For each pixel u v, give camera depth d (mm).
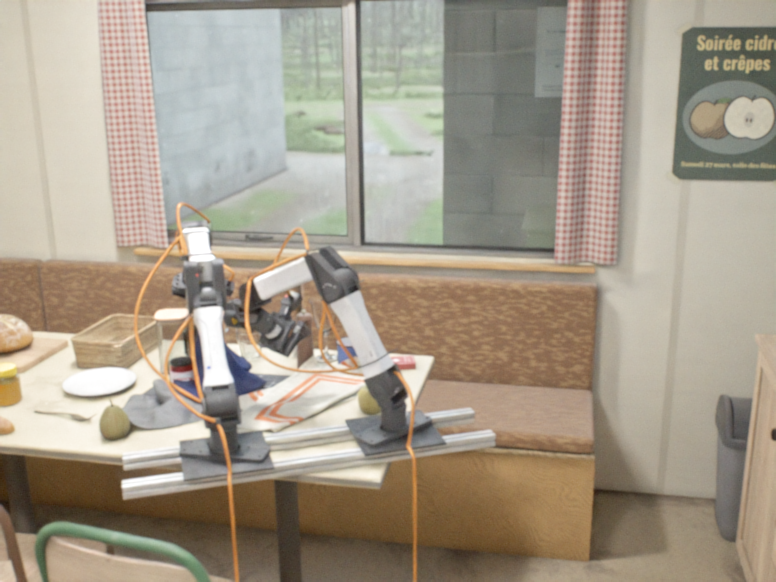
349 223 3312
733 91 2853
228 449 1948
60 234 3518
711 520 3115
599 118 2945
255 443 2027
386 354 2055
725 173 2929
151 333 2719
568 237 3049
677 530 3057
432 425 2109
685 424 3205
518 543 2913
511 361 3184
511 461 2835
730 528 2964
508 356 3181
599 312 3155
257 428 2186
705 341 3105
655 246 3048
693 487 3266
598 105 2938
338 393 2382
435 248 3255
